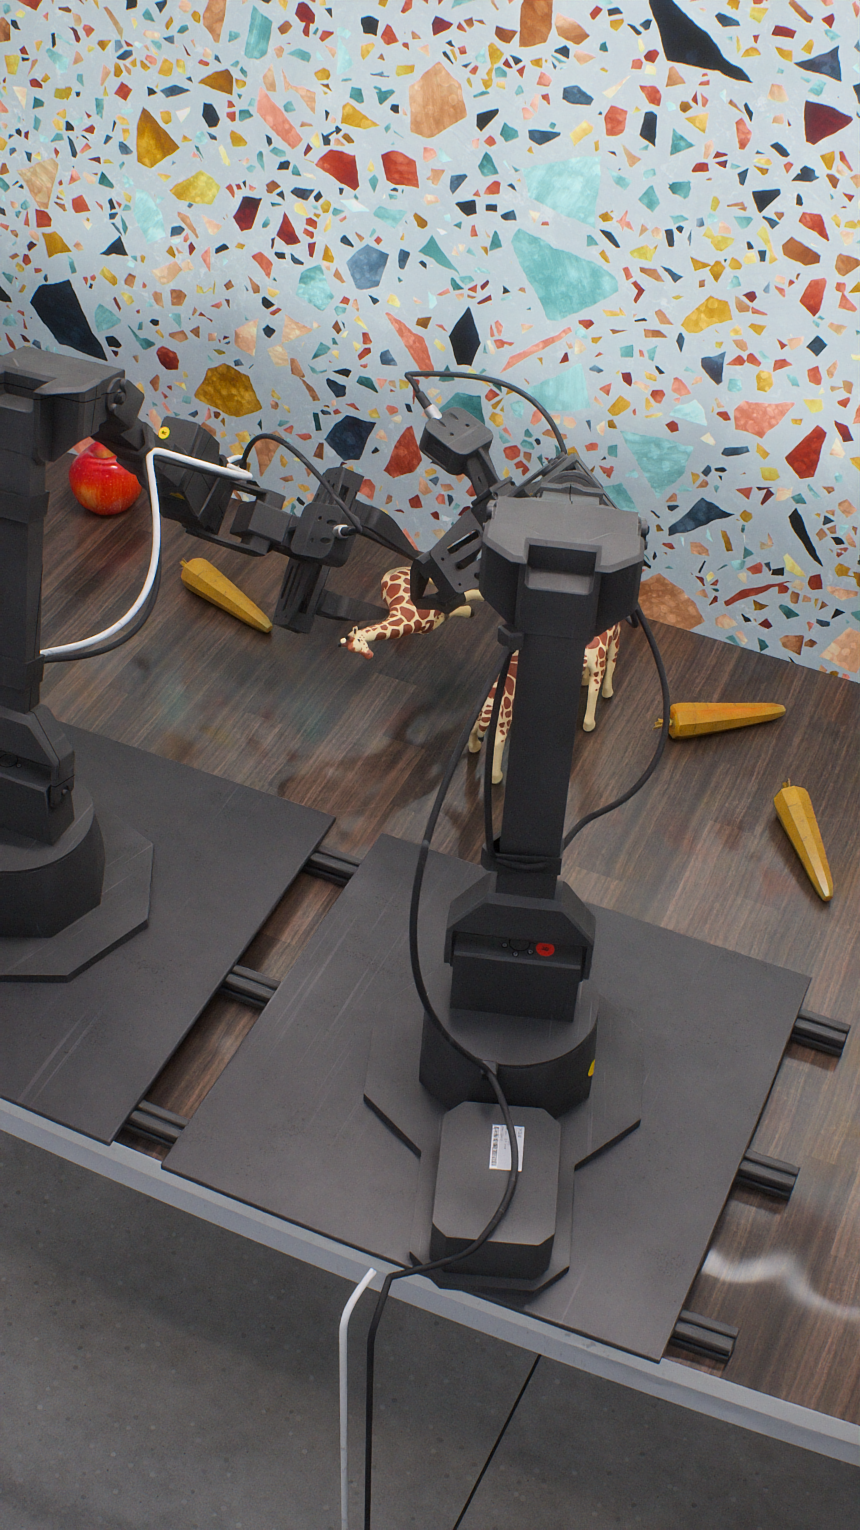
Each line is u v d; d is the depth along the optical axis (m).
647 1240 1.216
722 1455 1.845
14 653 1.280
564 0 1.414
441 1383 1.900
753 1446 1.854
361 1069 1.317
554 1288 1.184
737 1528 1.778
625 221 1.527
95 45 1.617
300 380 1.778
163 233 1.729
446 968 1.288
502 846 1.170
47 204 1.761
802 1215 1.268
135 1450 1.811
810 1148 1.314
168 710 1.646
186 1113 1.308
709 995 1.389
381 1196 1.233
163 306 1.786
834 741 1.665
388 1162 1.255
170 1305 1.952
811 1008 1.418
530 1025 1.252
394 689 1.686
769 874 1.530
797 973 1.410
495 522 1.073
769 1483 1.820
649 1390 1.227
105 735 1.616
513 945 1.229
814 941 1.473
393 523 1.595
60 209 1.758
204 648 1.717
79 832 1.369
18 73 1.670
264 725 1.638
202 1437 1.830
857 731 1.678
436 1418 1.867
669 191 1.491
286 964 1.425
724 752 1.645
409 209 1.605
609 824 1.565
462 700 1.679
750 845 1.555
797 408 1.575
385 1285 1.164
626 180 1.501
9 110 1.703
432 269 1.636
